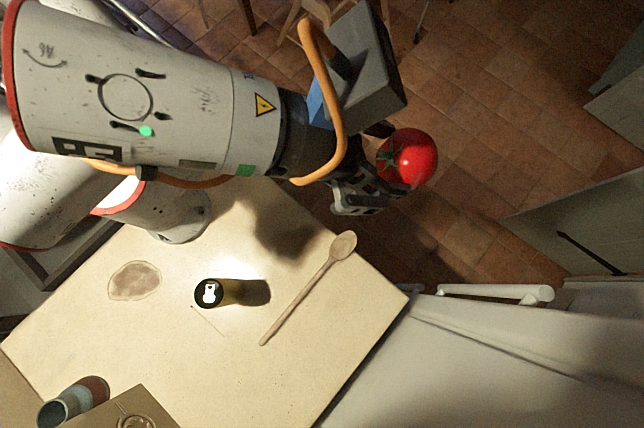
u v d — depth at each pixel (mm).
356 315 582
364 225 1545
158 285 594
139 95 151
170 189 467
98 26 149
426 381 367
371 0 1899
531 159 1639
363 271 602
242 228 623
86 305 584
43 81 130
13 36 124
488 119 1702
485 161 1635
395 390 420
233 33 1836
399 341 547
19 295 625
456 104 1720
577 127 1692
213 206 634
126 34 157
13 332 573
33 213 217
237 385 551
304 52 1803
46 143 148
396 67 180
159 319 579
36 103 132
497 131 1679
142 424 482
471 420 258
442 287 666
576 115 1705
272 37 1829
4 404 491
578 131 1682
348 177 260
